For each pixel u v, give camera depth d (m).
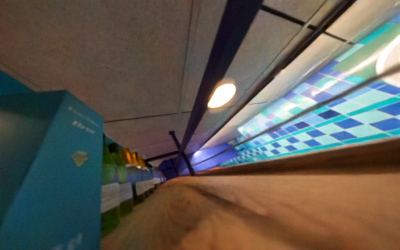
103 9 0.237
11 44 0.240
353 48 0.685
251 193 0.119
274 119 1.262
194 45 0.369
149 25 0.285
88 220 0.110
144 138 0.952
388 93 0.636
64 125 0.130
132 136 0.841
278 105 1.175
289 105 1.086
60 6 0.216
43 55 0.272
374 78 0.080
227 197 0.132
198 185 0.290
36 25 0.228
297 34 0.463
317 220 0.056
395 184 0.061
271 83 0.787
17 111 0.121
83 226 0.103
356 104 0.744
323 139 0.950
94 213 0.120
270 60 0.560
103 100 0.453
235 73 0.564
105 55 0.314
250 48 0.453
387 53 0.601
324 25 0.452
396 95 0.618
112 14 0.248
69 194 0.103
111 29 0.269
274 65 0.608
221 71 0.204
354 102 0.748
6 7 0.199
